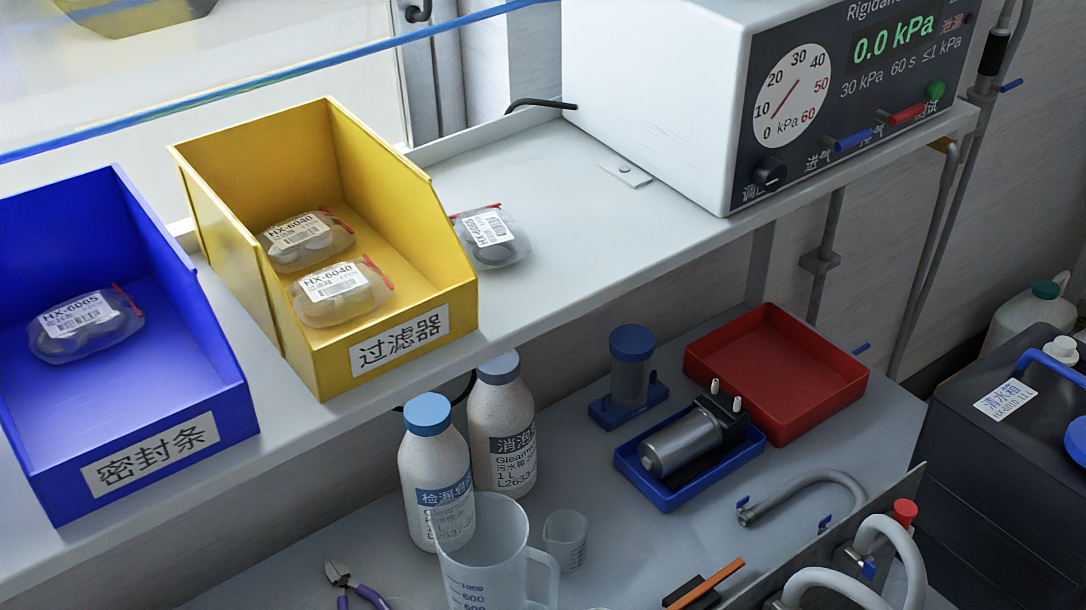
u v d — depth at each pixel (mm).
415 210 838
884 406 1405
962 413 1026
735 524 1249
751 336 1520
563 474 1317
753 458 1329
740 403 1286
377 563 1213
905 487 987
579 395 1431
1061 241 2459
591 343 1492
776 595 910
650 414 1399
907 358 2267
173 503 701
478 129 1053
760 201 976
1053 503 973
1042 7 1783
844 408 1403
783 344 1505
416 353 803
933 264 1980
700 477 1305
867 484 1296
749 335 1522
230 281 862
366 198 926
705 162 926
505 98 1149
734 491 1290
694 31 868
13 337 830
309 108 903
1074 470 965
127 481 693
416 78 1180
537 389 1470
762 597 906
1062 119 2085
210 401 694
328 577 1186
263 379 791
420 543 1212
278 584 1192
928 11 967
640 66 950
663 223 950
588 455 1342
